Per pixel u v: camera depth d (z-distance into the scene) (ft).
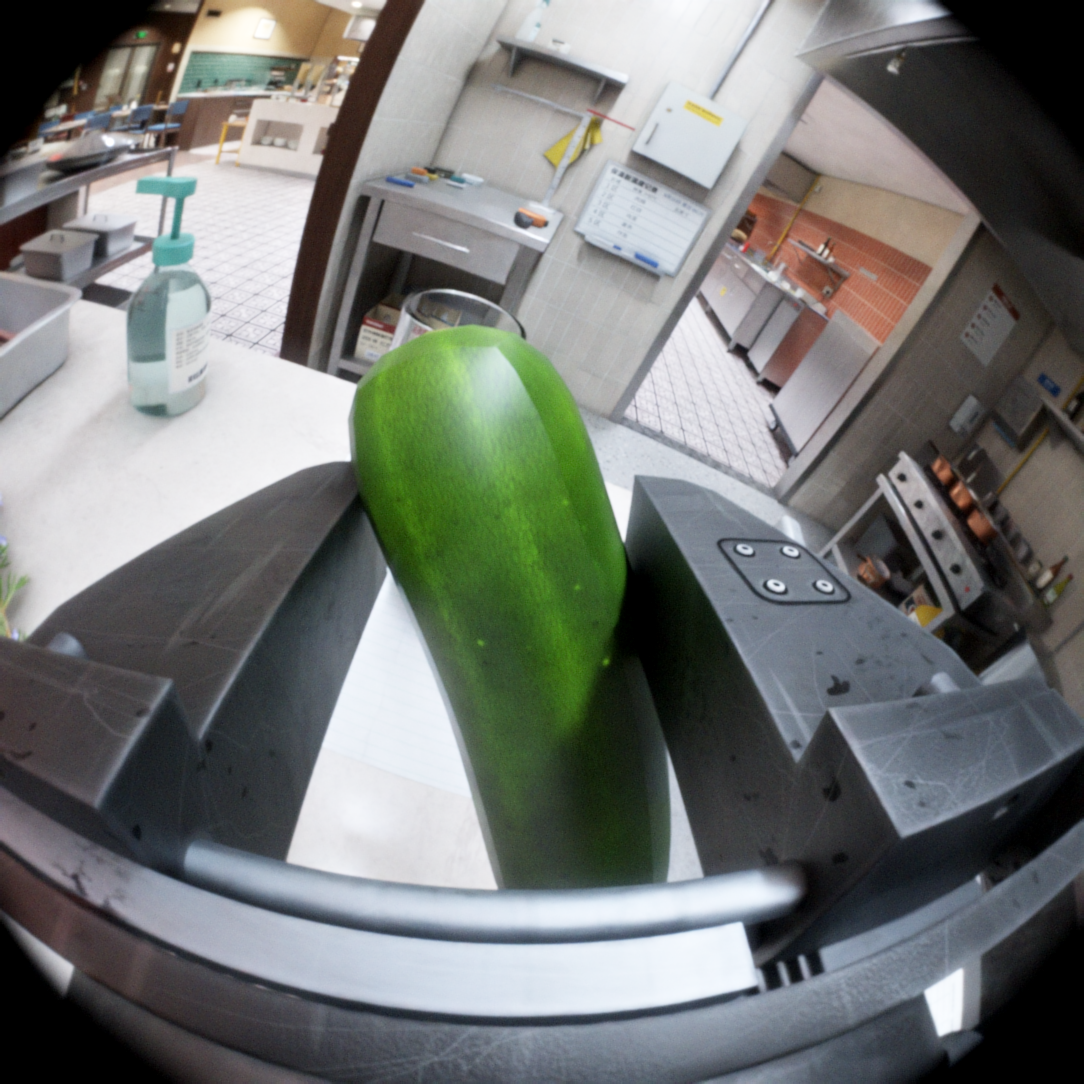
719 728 0.174
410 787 0.754
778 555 0.240
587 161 5.562
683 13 3.746
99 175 2.253
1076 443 4.688
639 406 9.238
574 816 0.288
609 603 0.270
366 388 0.231
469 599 0.248
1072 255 3.813
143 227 7.503
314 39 17.108
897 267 10.389
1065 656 4.383
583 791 0.285
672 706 0.228
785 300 13.299
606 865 0.297
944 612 4.967
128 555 0.769
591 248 6.455
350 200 4.044
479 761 0.298
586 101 4.934
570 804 0.286
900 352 6.662
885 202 11.054
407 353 0.228
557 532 0.245
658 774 0.317
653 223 6.061
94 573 0.706
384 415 0.223
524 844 0.299
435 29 3.030
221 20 9.714
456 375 0.219
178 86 11.059
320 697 0.210
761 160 5.147
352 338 5.877
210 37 10.140
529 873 0.304
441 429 0.219
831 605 0.199
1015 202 3.768
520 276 4.719
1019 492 6.053
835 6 2.507
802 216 16.399
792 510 9.133
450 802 0.763
